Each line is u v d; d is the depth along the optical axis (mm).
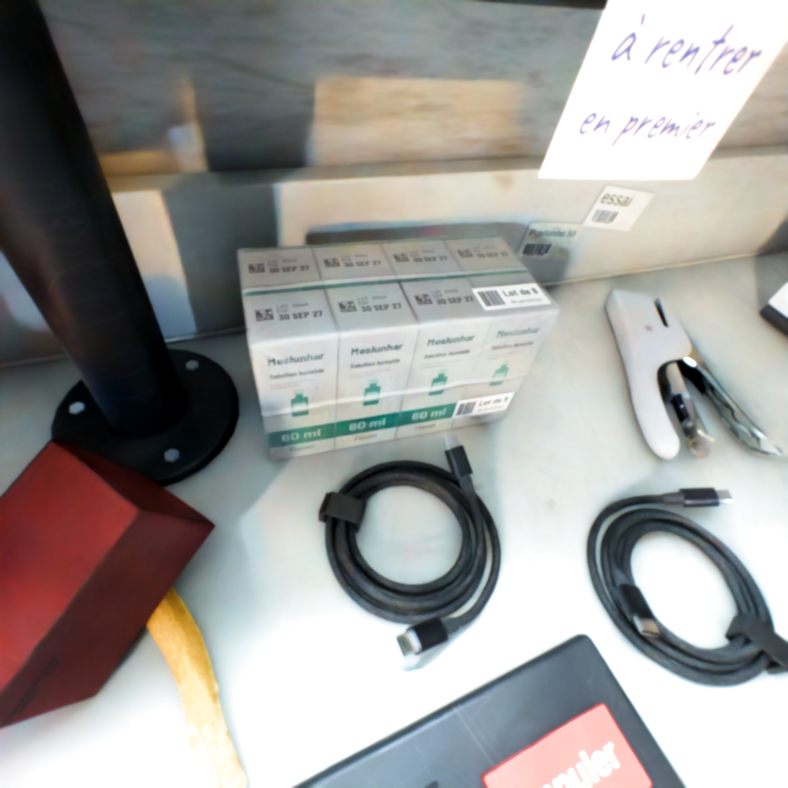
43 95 125
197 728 159
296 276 206
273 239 264
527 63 261
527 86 272
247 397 270
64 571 136
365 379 211
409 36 230
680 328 333
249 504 225
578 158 96
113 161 227
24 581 136
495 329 209
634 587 198
